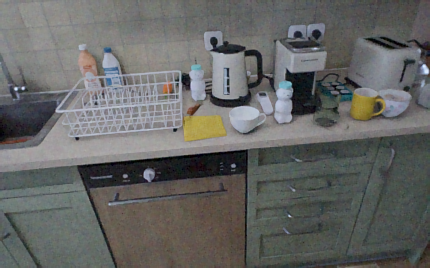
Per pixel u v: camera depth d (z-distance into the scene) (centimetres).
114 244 129.1
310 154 112.2
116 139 106.3
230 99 122.3
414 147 115.0
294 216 123.7
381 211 133.6
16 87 136.9
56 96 141.6
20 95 139.8
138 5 129.7
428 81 135.5
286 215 129.3
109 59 133.8
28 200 110.9
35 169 103.7
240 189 118.3
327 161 113.8
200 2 131.3
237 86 120.2
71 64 140.7
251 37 141.5
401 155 116.6
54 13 128.4
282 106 105.7
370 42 121.5
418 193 129.4
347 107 118.2
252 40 142.3
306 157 112.8
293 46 110.0
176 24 135.3
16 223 117.6
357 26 143.3
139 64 143.6
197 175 111.9
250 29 139.5
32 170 103.8
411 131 104.6
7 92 145.2
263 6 134.5
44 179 107.3
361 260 162.5
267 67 150.3
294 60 106.6
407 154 116.6
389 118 109.2
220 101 124.2
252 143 101.2
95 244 127.1
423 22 297.5
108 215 119.5
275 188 120.0
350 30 144.0
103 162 99.9
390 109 106.1
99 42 136.5
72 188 109.7
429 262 160.3
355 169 117.3
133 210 119.2
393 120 107.9
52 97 140.8
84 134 110.5
